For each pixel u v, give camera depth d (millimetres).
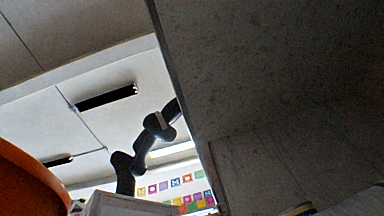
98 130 3030
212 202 5042
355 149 369
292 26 343
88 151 3308
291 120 502
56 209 379
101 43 2151
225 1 293
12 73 2076
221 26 322
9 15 1670
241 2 298
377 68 427
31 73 2147
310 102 505
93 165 3599
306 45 378
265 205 332
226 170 425
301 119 495
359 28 371
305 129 462
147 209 633
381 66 413
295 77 432
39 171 310
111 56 2089
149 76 2604
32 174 294
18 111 2448
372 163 330
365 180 308
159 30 314
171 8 285
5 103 2109
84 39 2065
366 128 405
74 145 3141
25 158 289
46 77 2040
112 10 1937
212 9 299
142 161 996
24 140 2824
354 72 464
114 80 2520
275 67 402
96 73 2388
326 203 299
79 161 3444
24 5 1655
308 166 373
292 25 341
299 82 445
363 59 438
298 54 390
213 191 755
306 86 459
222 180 405
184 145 3563
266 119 509
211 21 312
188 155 3923
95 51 2096
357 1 325
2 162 262
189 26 311
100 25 2010
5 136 2680
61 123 2773
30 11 1708
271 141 461
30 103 2416
